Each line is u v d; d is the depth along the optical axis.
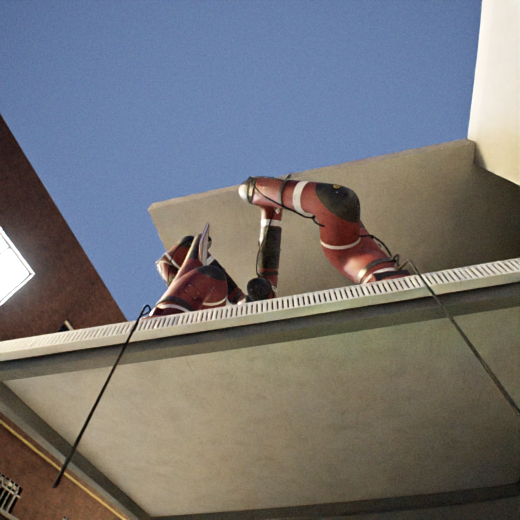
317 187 0.962
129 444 1.049
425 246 2.453
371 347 0.780
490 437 1.029
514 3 1.462
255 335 0.699
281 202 1.051
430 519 1.367
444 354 0.796
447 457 1.104
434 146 2.106
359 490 1.255
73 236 6.994
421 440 1.036
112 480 1.206
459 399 0.906
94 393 0.889
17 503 4.626
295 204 1.016
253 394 0.888
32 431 0.932
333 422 0.971
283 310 0.692
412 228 2.365
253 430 0.996
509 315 0.722
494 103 1.770
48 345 0.757
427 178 2.150
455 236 2.403
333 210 0.920
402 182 2.167
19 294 5.399
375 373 0.837
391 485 1.230
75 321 6.595
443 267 2.564
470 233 2.388
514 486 1.227
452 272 0.676
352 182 2.168
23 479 4.827
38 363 0.768
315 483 1.216
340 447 1.058
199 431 1.000
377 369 0.828
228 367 0.822
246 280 2.636
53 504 5.254
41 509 5.008
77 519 5.673
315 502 1.321
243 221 2.334
